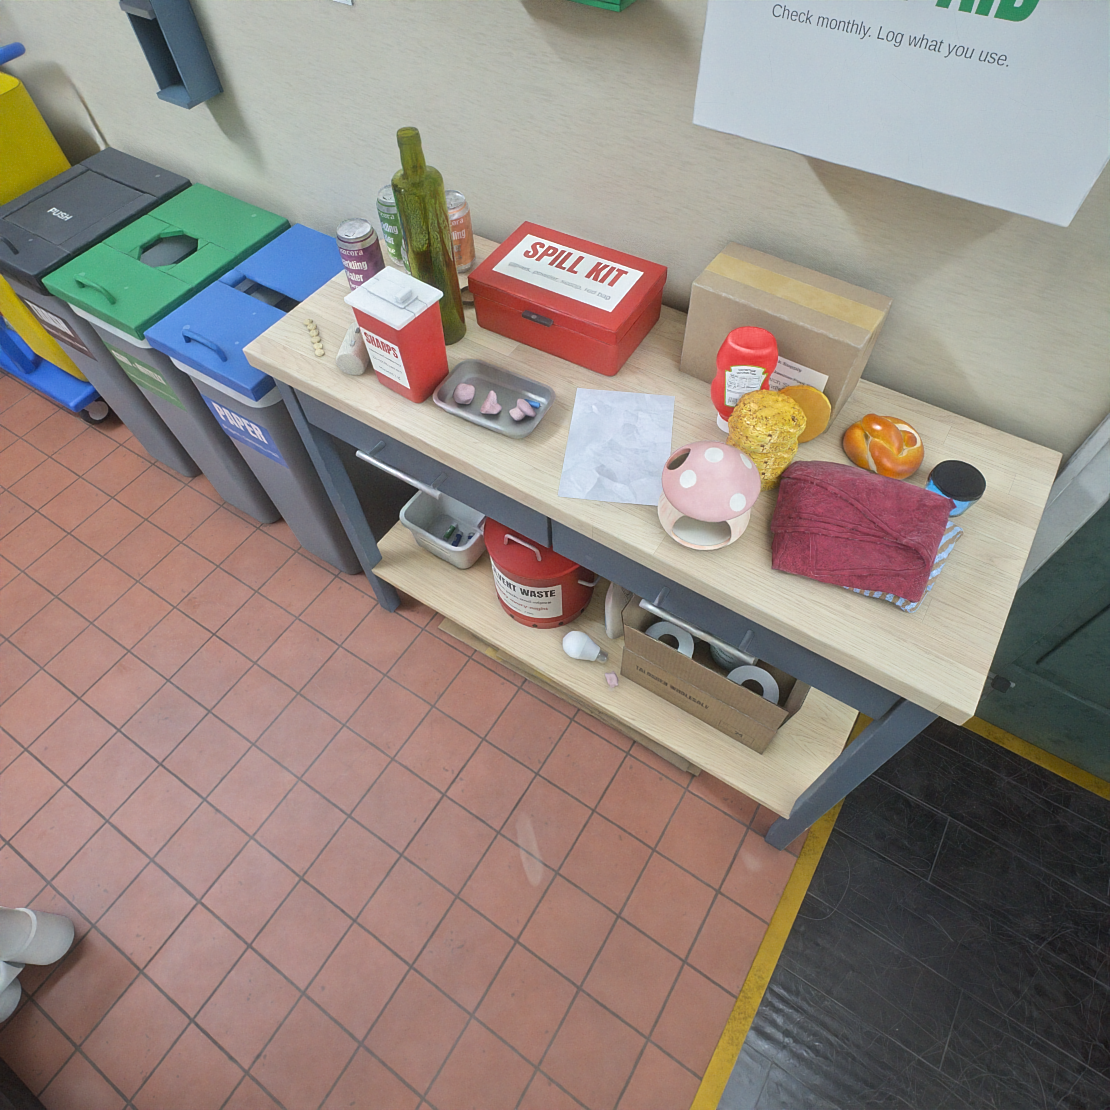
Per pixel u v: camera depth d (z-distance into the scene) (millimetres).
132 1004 1417
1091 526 1158
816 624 861
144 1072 1356
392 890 1518
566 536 1060
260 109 1425
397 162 1322
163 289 1464
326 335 1177
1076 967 1407
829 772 1164
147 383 1663
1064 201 672
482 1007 1398
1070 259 837
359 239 1124
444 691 1764
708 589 907
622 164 1070
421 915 1490
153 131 1687
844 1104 1300
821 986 1402
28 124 1720
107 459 2218
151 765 1682
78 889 1537
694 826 1573
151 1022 1399
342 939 1470
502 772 1650
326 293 1238
